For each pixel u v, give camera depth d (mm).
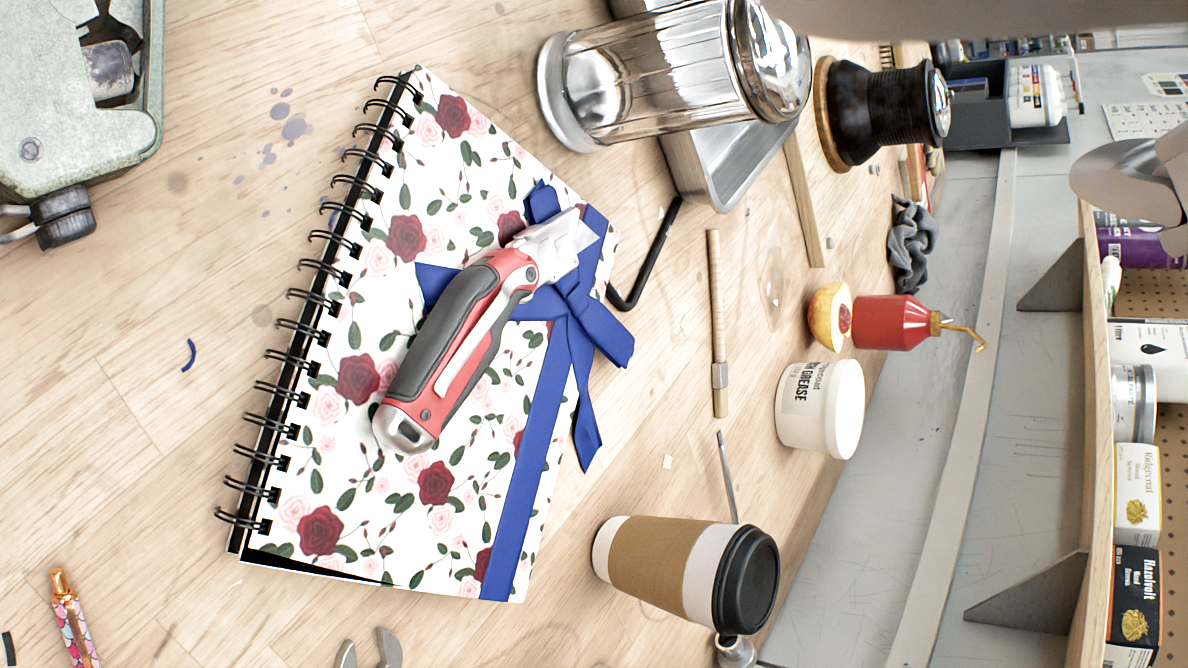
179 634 216
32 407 178
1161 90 1494
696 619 356
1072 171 160
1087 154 154
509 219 328
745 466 580
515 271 300
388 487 276
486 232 316
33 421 178
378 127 264
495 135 318
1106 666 403
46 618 177
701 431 514
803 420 604
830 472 774
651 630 471
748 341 575
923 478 765
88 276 192
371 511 270
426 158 287
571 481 394
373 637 286
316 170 260
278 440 237
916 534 699
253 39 233
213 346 230
